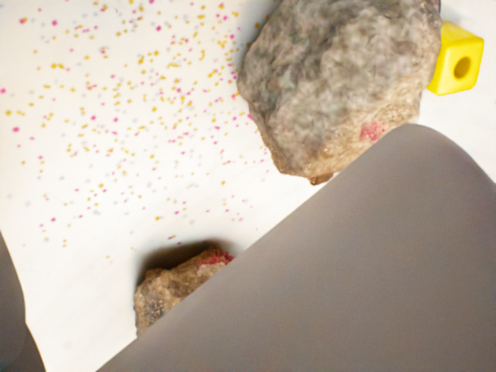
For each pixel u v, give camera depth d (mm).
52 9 206
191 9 229
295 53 213
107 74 227
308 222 71
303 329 52
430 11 199
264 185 288
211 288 83
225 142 266
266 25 226
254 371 54
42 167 233
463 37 269
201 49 239
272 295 62
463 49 267
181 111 249
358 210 61
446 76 271
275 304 60
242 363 56
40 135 227
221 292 76
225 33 240
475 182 50
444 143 61
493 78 324
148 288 260
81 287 269
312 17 206
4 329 114
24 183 233
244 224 294
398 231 52
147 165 254
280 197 296
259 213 295
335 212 66
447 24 282
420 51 198
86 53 219
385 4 195
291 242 70
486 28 303
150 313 259
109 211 257
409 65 198
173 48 234
